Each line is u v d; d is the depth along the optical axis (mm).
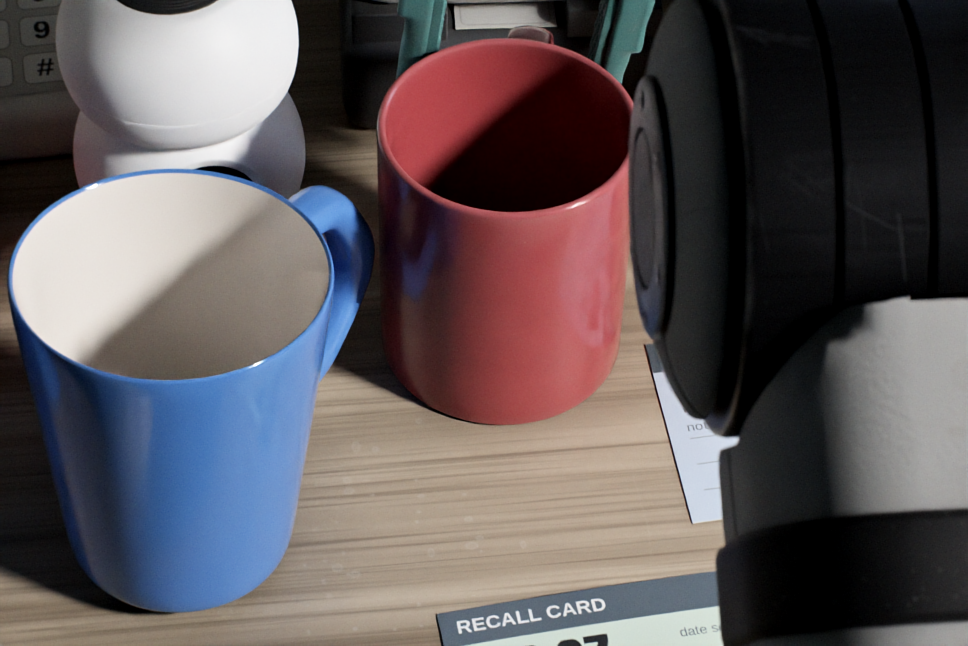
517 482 710
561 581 685
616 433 725
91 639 667
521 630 670
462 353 701
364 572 685
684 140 318
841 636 305
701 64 317
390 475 711
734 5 320
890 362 307
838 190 309
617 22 687
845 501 306
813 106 309
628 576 687
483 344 695
